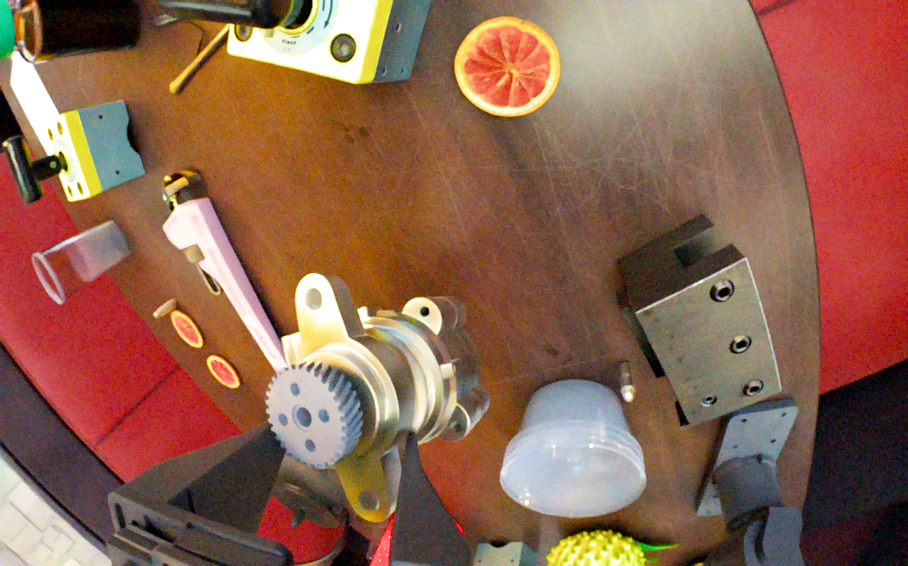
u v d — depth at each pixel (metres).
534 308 0.271
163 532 0.076
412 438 0.145
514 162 0.222
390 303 0.312
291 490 0.408
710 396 0.189
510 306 0.277
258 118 0.260
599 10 0.162
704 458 0.294
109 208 0.388
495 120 0.213
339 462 0.150
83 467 0.548
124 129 0.298
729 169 0.178
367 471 0.144
